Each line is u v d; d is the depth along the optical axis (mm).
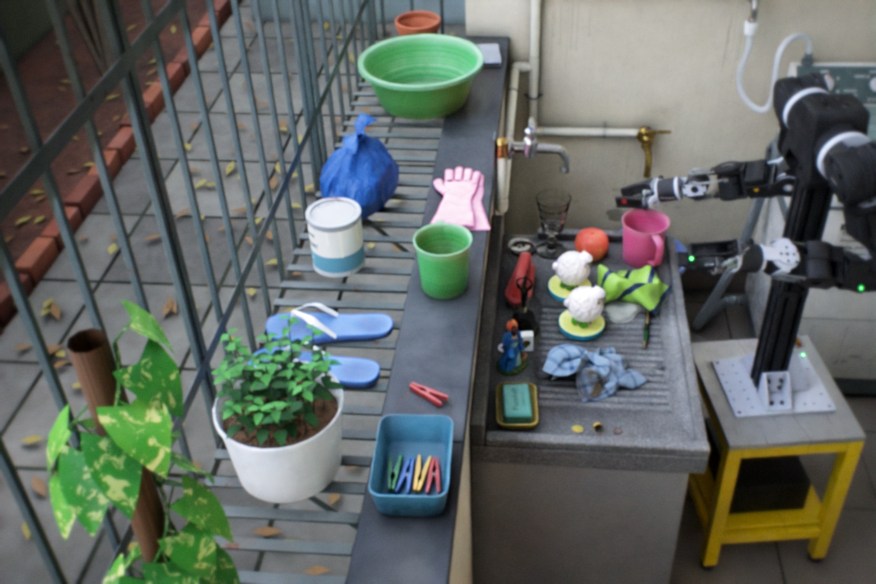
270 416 1366
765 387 2253
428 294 1882
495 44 2797
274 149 4272
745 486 2377
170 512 2652
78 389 3058
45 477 2767
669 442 1867
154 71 4887
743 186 2229
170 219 1338
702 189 2275
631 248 2327
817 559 2482
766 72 2891
